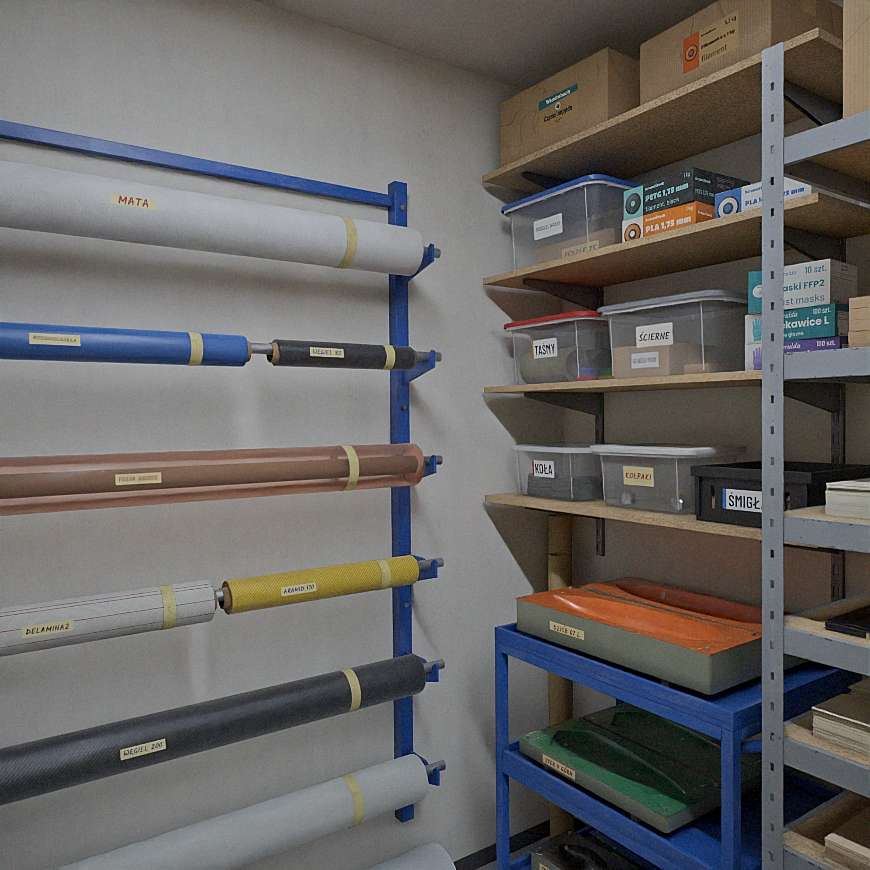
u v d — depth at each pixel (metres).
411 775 1.832
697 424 1.975
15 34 1.493
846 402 1.654
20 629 1.339
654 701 1.470
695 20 1.599
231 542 1.764
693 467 1.606
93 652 1.592
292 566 1.856
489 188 2.205
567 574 2.162
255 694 1.629
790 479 1.426
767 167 1.180
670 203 1.701
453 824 2.158
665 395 2.059
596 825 1.605
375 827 2.005
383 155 1.992
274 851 1.621
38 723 1.533
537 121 1.997
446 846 2.145
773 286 1.176
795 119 1.716
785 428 1.773
